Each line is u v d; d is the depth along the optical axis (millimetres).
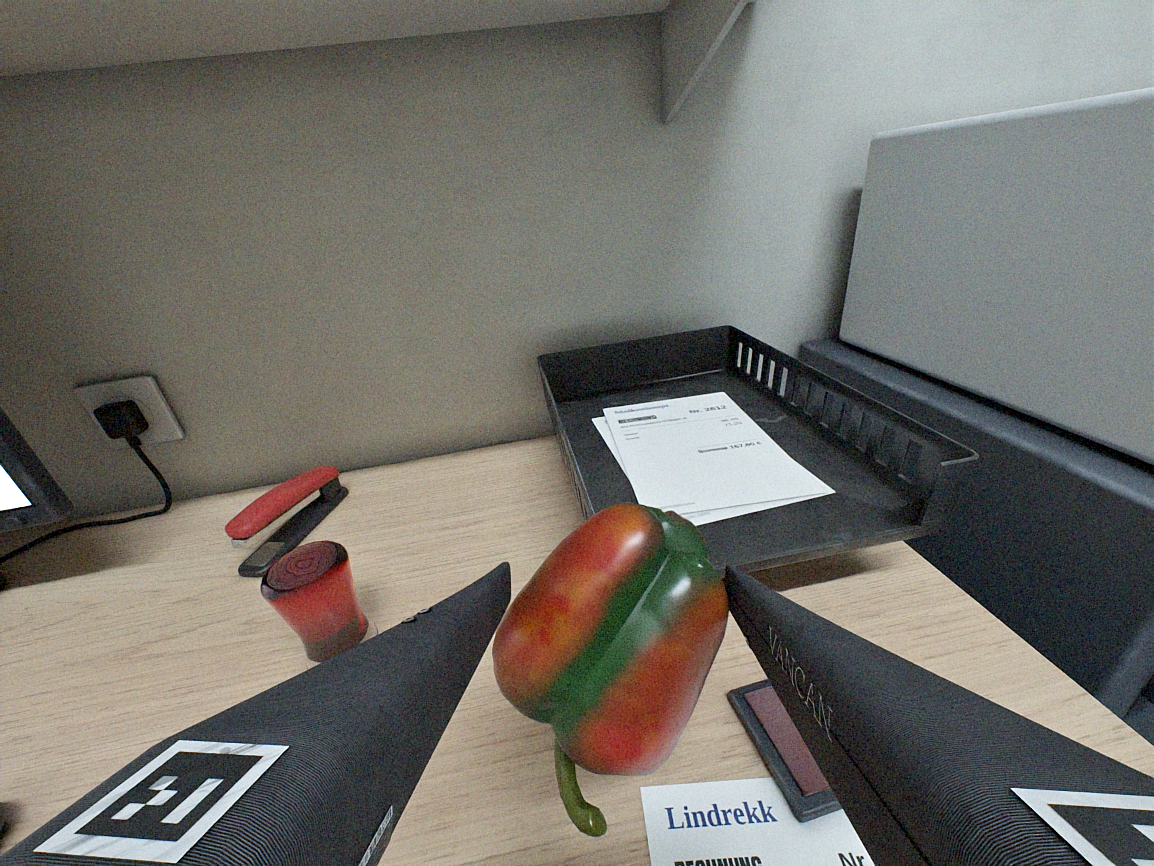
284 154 479
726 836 245
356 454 636
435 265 547
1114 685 355
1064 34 541
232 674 370
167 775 64
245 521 456
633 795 266
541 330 600
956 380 466
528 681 154
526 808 267
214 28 378
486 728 309
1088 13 536
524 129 501
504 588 169
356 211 511
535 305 585
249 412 589
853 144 559
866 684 85
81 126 446
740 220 577
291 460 626
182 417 579
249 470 623
